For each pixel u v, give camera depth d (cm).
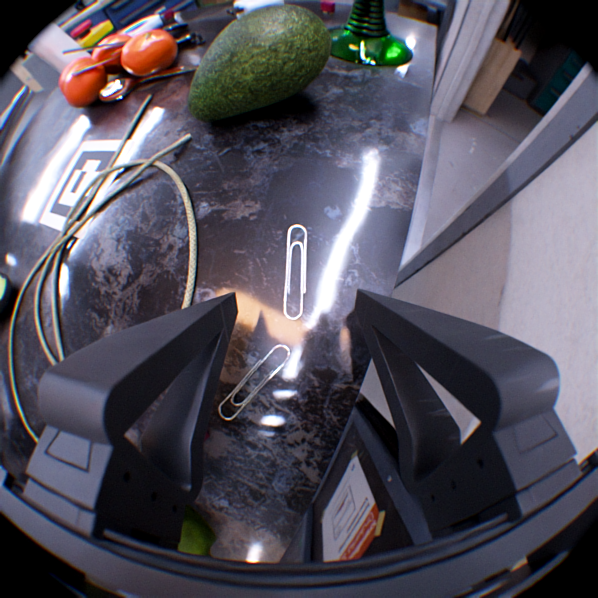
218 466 11.9
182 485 5.8
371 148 14.4
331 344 12.7
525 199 19.4
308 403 12.2
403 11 92.9
